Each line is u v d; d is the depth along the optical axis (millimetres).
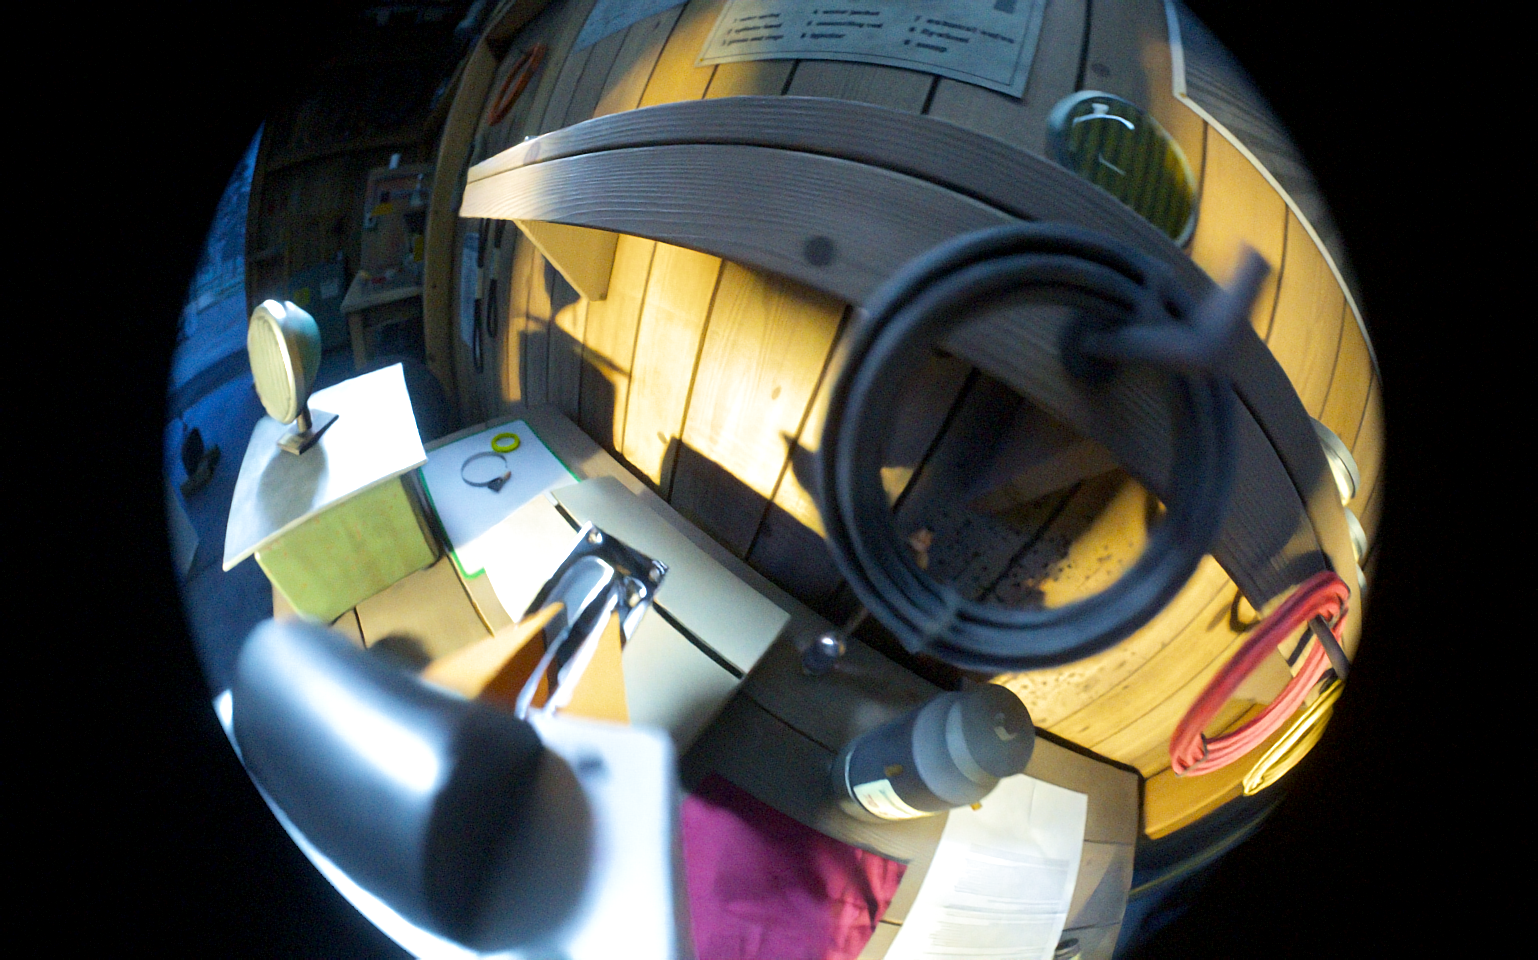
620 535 305
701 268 384
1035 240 52
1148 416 65
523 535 263
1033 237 52
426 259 848
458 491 374
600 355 537
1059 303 59
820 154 92
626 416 553
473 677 68
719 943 85
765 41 218
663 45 265
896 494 358
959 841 191
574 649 128
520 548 254
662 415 500
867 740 248
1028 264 54
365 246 943
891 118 73
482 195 227
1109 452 76
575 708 74
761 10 191
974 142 65
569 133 139
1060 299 58
